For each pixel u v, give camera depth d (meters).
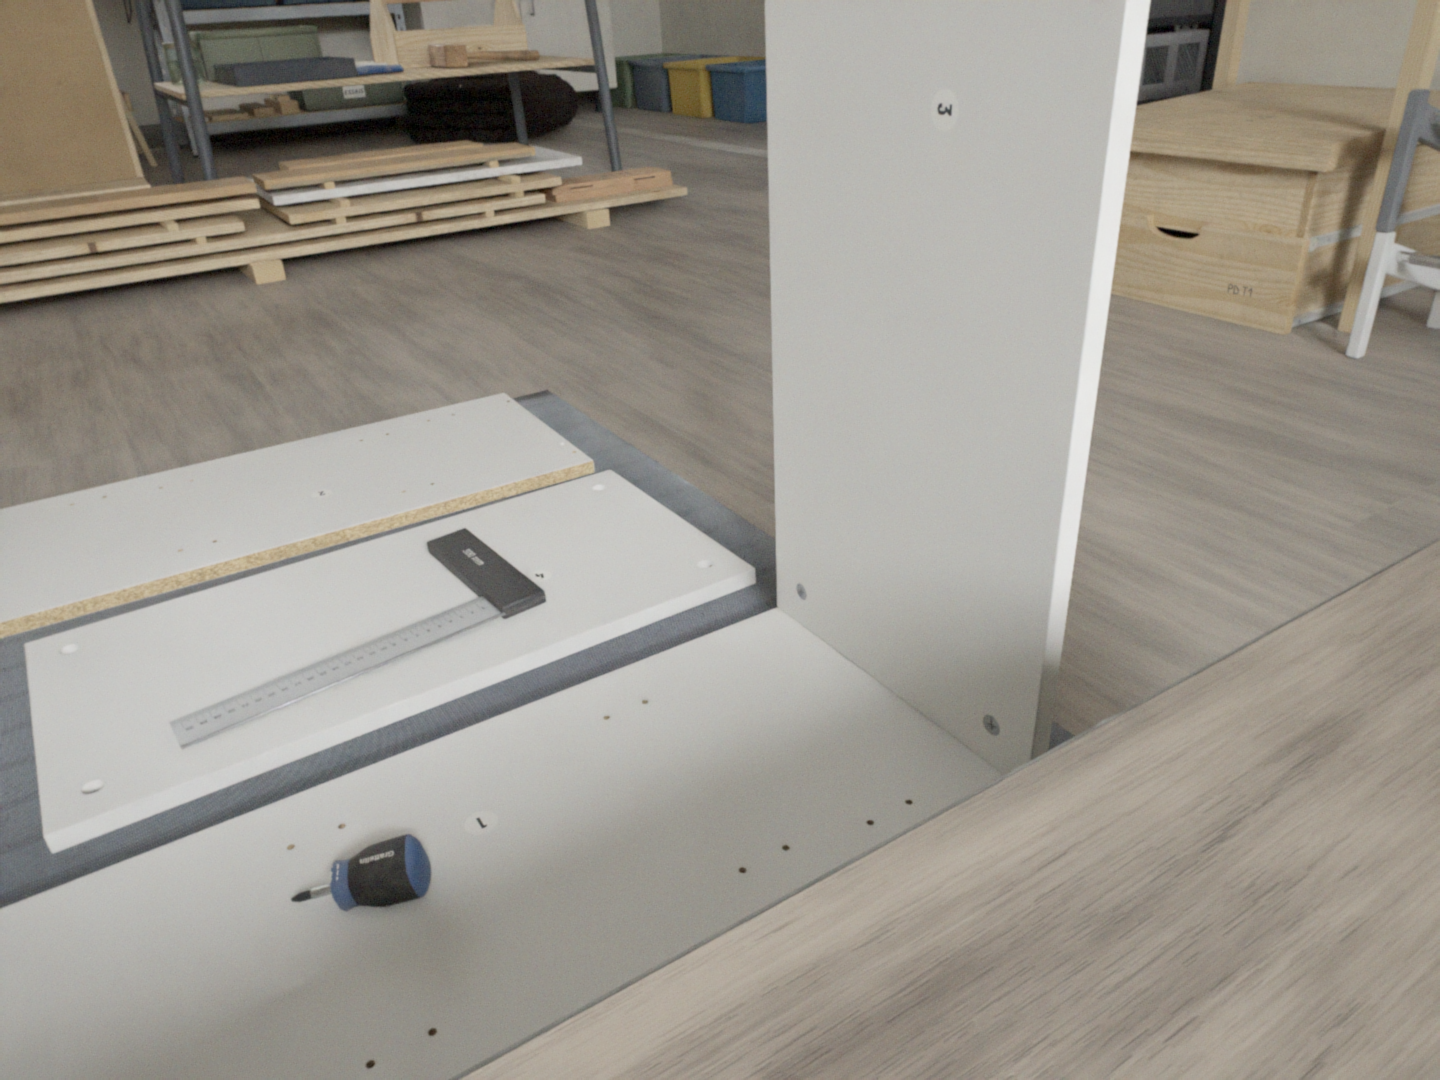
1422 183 1.586
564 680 0.825
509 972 0.561
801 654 0.814
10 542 1.052
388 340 1.697
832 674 0.789
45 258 1.903
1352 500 1.046
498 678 0.824
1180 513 1.038
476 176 2.318
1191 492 1.078
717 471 1.179
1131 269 1.699
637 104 4.812
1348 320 1.504
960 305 0.592
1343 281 1.568
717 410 1.349
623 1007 0.300
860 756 0.704
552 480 1.153
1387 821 0.350
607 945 0.574
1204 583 0.919
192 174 3.559
